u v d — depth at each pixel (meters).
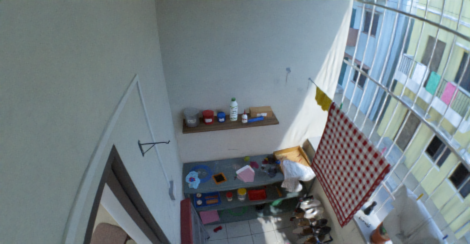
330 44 1.628
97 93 0.498
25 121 0.221
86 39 0.423
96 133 0.480
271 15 1.421
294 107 1.991
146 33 1.046
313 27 1.516
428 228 0.586
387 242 1.184
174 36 1.408
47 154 0.273
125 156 0.673
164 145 1.384
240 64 1.636
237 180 1.999
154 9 1.229
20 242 0.156
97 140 0.482
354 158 1.242
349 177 1.303
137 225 0.847
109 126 0.545
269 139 2.196
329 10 1.433
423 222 0.624
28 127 0.228
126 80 0.739
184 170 2.095
